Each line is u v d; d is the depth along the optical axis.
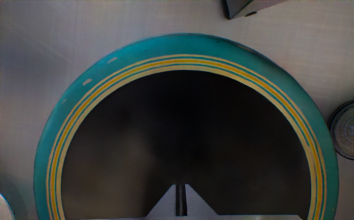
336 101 0.268
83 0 0.258
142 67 0.211
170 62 0.210
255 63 0.210
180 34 0.229
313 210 0.226
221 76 0.211
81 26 0.262
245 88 0.212
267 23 0.258
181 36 0.213
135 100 0.215
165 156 0.221
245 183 0.224
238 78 0.211
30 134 0.279
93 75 0.214
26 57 0.267
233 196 0.226
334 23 0.257
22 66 0.269
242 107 0.214
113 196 0.227
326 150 0.220
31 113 0.276
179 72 0.211
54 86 0.271
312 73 0.265
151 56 0.210
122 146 0.221
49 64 0.268
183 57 0.209
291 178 0.223
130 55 0.211
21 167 0.285
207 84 0.212
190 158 0.221
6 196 0.272
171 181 0.225
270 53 0.262
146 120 0.217
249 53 0.213
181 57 0.209
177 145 0.220
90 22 0.261
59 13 0.260
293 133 0.217
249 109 0.214
